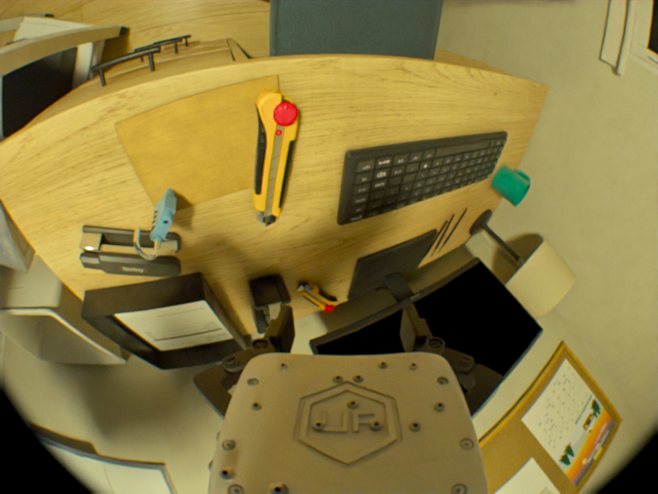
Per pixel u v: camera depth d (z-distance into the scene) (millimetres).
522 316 472
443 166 421
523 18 526
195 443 261
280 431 53
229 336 475
